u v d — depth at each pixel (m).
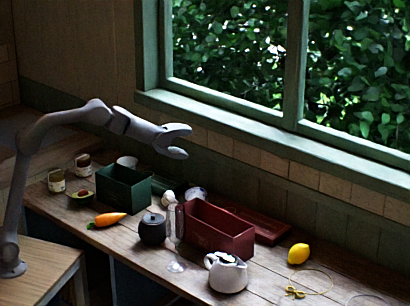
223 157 2.512
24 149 2.068
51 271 2.250
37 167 2.725
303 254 2.169
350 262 2.209
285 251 2.267
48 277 2.221
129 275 2.428
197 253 2.256
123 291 2.430
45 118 2.080
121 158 2.708
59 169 2.584
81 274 2.372
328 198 2.252
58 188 2.573
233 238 2.128
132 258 2.229
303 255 2.169
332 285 2.099
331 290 2.080
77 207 2.508
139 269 2.203
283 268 2.183
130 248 2.279
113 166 2.573
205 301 2.036
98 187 2.521
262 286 2.101
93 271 2.710
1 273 2.212
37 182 2.671
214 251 2.211
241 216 2.398
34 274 2.234
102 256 2.798
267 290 2.083
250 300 2.040
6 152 2.832
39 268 2.264
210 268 2.094
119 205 2.482
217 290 2.066
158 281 2.156
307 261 2.216
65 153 2.826
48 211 2.481
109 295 2.685
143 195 2.475
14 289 2.161
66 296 2.719
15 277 2.214
